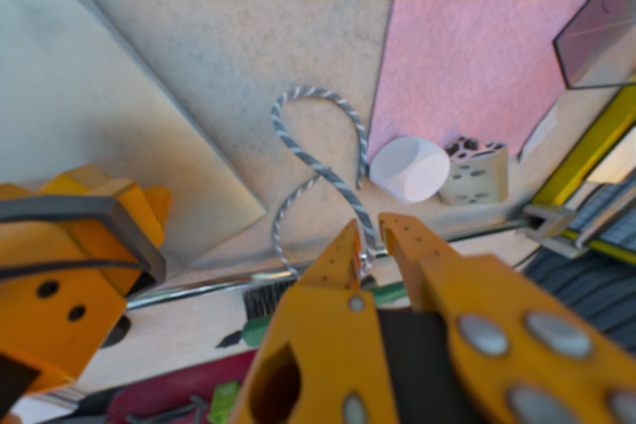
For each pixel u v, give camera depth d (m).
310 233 0.219
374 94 0.151
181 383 2.101
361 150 0.176
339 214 0.214
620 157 0.228
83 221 0.067
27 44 0.085
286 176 0.172
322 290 0.052
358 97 0.149
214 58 0.116
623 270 1.769
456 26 0.135
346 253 0.075
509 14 0.139
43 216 0.058
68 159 0.112
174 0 0.100
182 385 2.135
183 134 0.119
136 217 0.095
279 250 0.196
